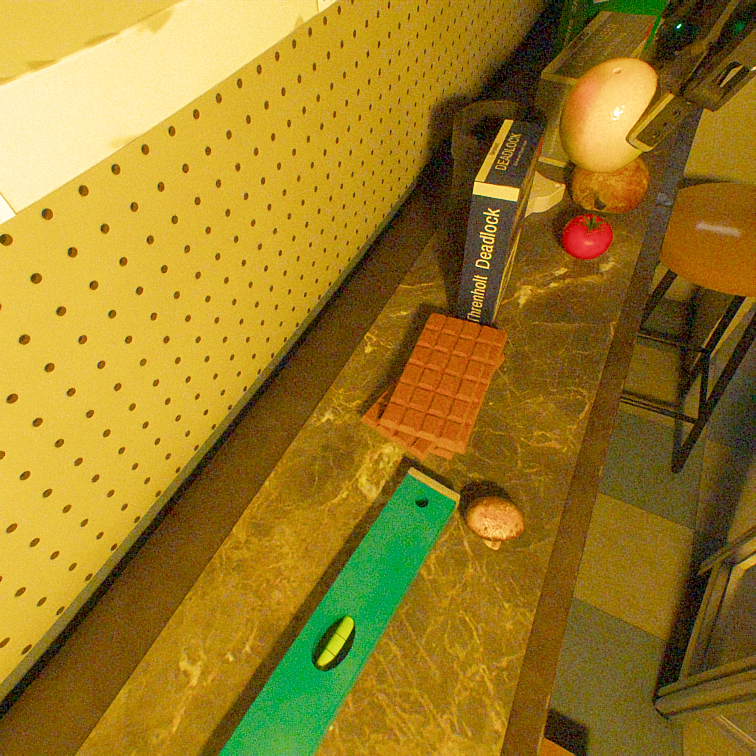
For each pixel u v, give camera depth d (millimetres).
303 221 521
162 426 430
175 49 124
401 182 723
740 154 1491
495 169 458
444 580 426
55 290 305
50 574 379
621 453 1508
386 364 570
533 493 471
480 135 612
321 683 366
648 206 734
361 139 577
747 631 1093
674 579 1295
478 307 555
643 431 1552
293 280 540
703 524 1378
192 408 457
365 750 361
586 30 803
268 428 524
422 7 611
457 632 403
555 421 518
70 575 396
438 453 495
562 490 472
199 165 373
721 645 1077
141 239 348
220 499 478
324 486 480
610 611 1251
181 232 377
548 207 733
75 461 361
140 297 363
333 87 495
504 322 605
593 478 482
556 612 412
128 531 438
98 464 381
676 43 437
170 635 408
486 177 451
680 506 1408
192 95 132
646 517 1390
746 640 1084
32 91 100
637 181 695
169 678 391
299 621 410
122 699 385
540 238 699
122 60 113
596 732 1115
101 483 390
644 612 1250
